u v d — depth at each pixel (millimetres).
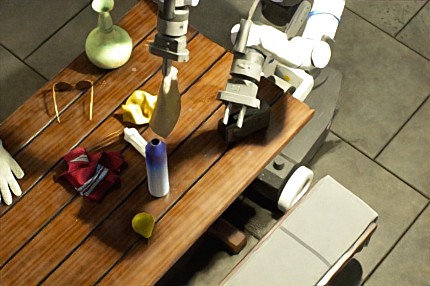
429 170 4056
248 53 2705
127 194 3125
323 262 3328
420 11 4503
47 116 3278
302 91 3868
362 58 4357
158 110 2946
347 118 4188
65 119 3272
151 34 3463
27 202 3106
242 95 2708
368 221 3400
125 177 3157
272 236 3380
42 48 4370
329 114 3992
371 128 4163
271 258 3333
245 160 3195
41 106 3299
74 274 2977
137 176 3160
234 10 4493
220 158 3201
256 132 3252
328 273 3322
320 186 3469
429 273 3811
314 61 2891
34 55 4349
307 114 3291
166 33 2742
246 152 3211
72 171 3117
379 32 4436
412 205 3970
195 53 3420
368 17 4481
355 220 3400
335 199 3437
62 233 3050
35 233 3051
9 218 3075
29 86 4261
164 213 3095
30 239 3044
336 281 3791
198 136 3242
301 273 3304
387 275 3806
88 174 3115
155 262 3002
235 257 3843
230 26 4444
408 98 4246
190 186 3146
